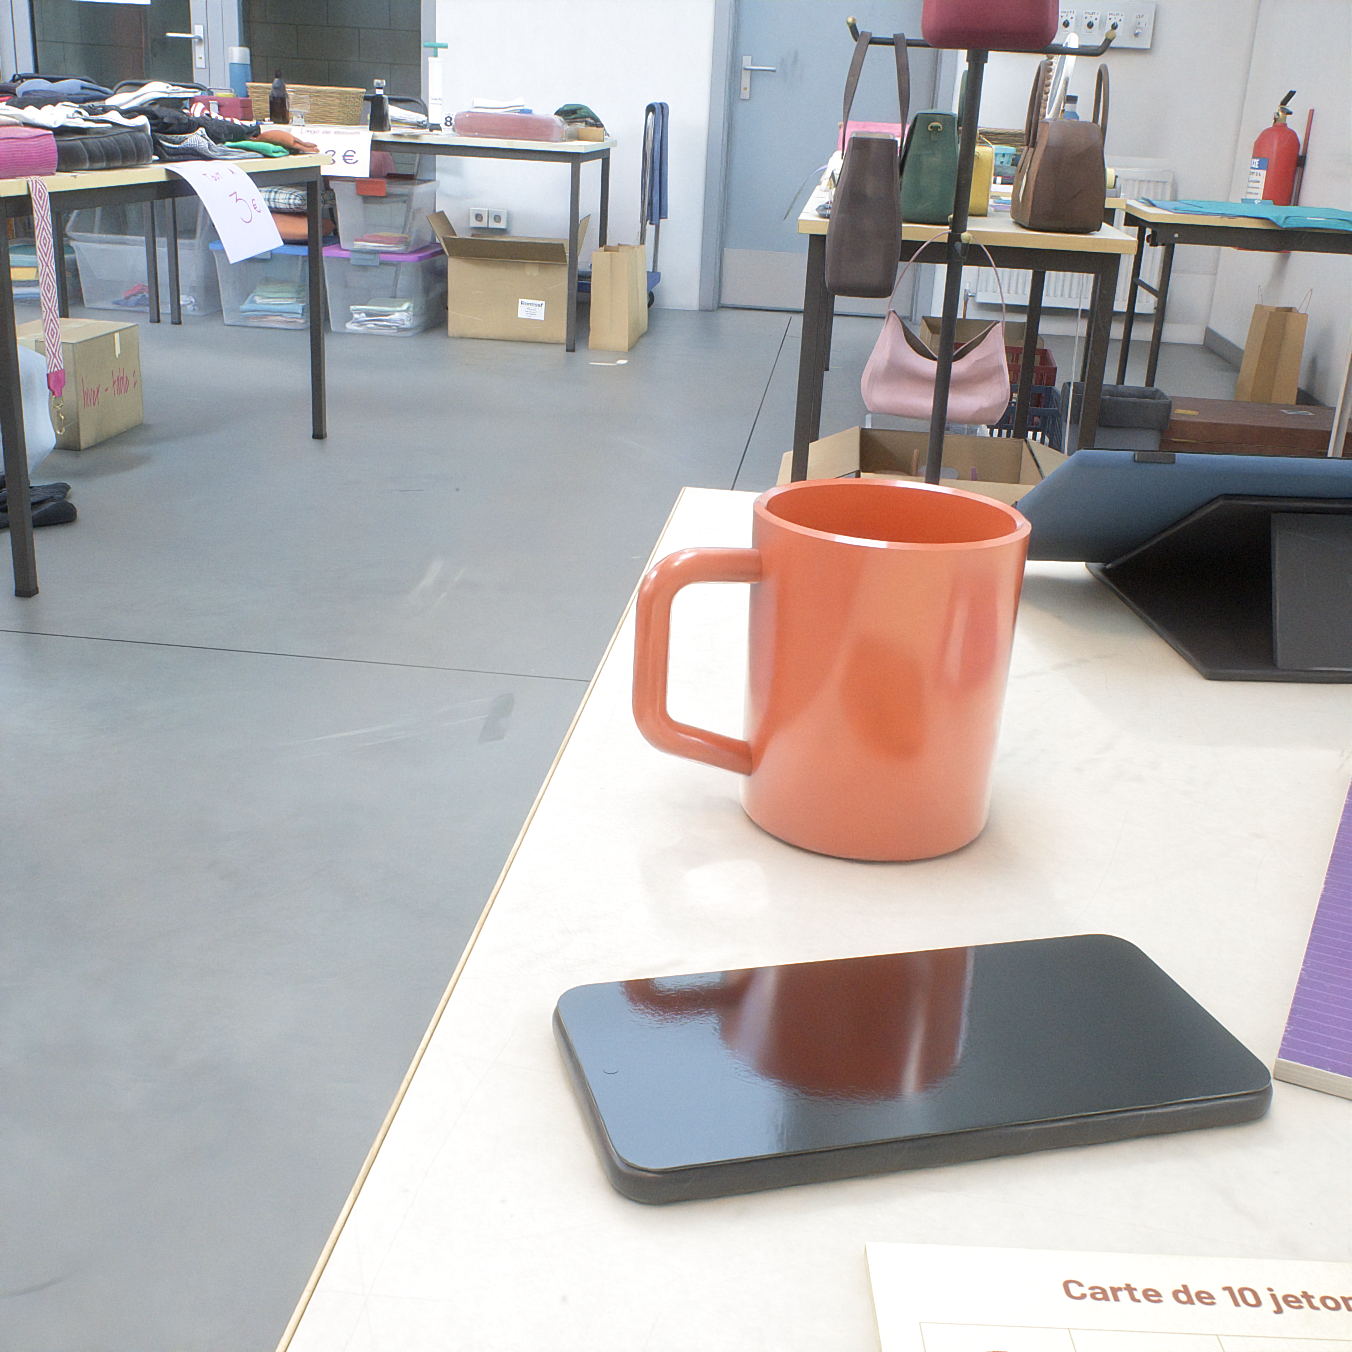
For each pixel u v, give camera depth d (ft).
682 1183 1.048
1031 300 13.238
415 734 8.173
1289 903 1.512
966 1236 1.042
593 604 10.374
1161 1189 1.099
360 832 7.088
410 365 18.503
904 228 9.543
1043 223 9.555
